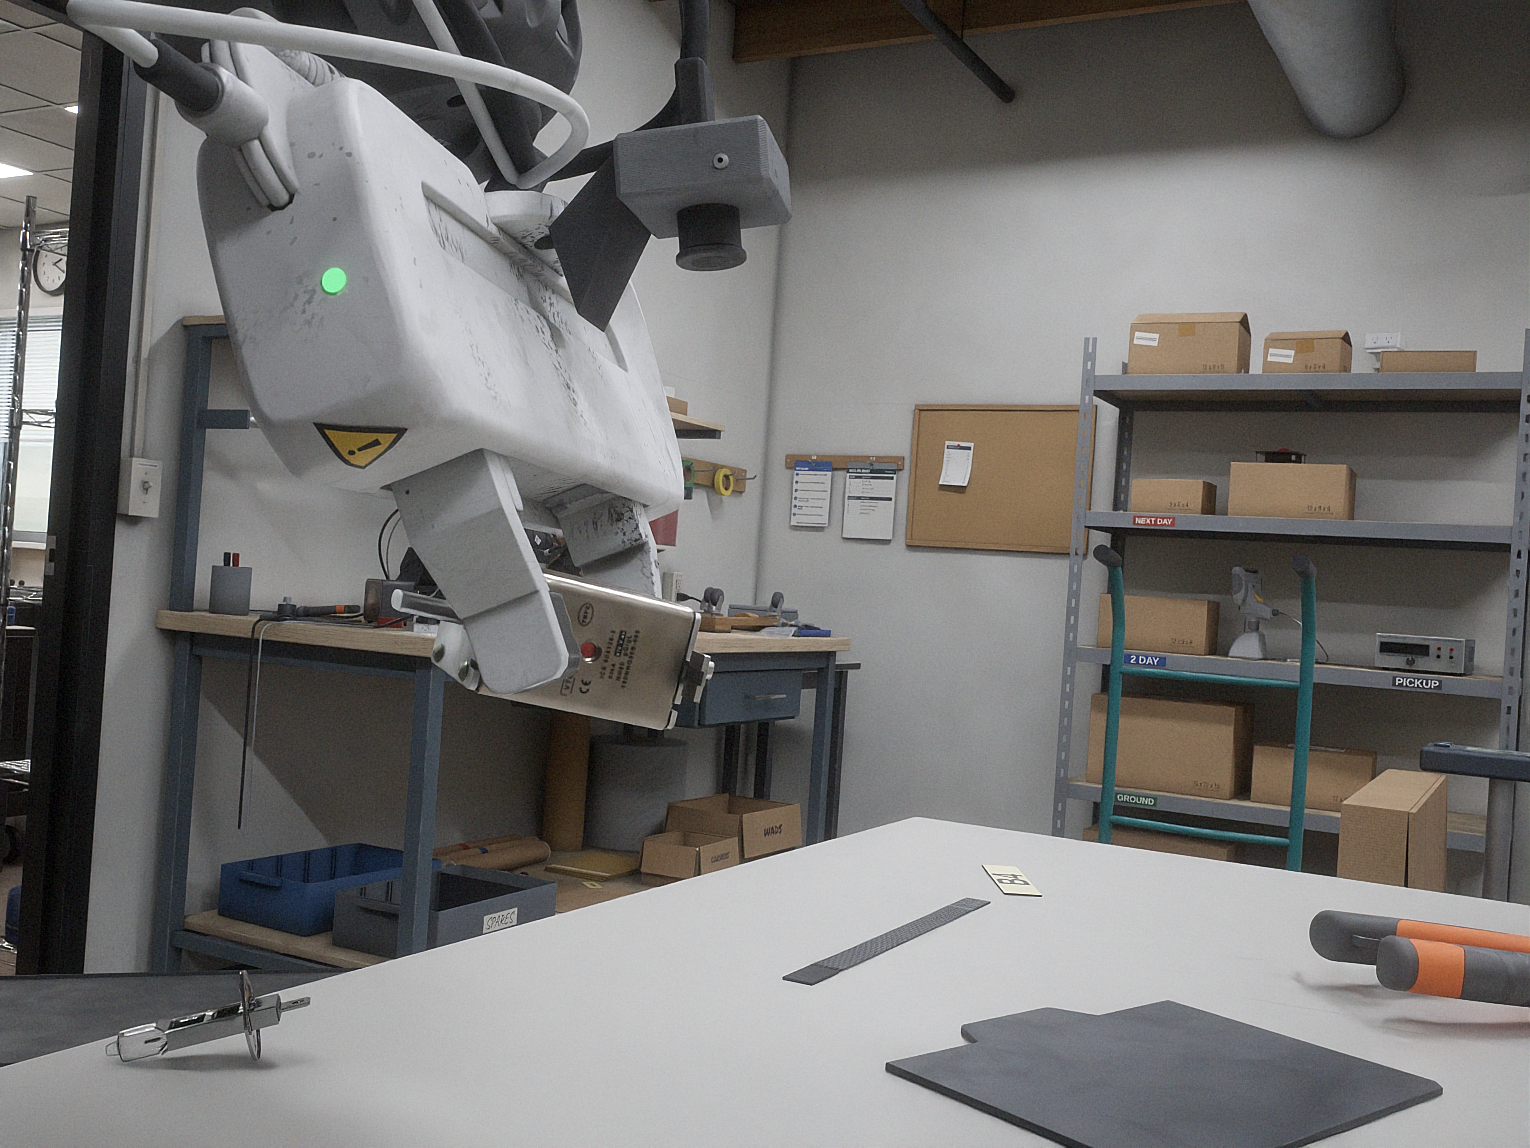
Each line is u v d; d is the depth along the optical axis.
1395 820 1.863
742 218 0.360
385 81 0.335
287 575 3.392
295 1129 0.356
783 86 5.323
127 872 3.055
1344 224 4.450
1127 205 4.766
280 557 3.370
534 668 0.302
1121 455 4.742
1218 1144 0.381
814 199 5.306
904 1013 0.490
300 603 3.431
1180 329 4.313
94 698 2.957
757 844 4.006
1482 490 4.244
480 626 0.305
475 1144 0.354
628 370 0.429
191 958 3.212
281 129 0.268
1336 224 4.461
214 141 0.276
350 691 3.589
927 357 5.075
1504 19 4.265
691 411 4.895
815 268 5.293
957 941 0.597
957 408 4.997
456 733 3.943
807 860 0.752
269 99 0.268
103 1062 0.393
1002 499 4.915
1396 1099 0.427
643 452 0.405
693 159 0.336
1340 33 3.711
